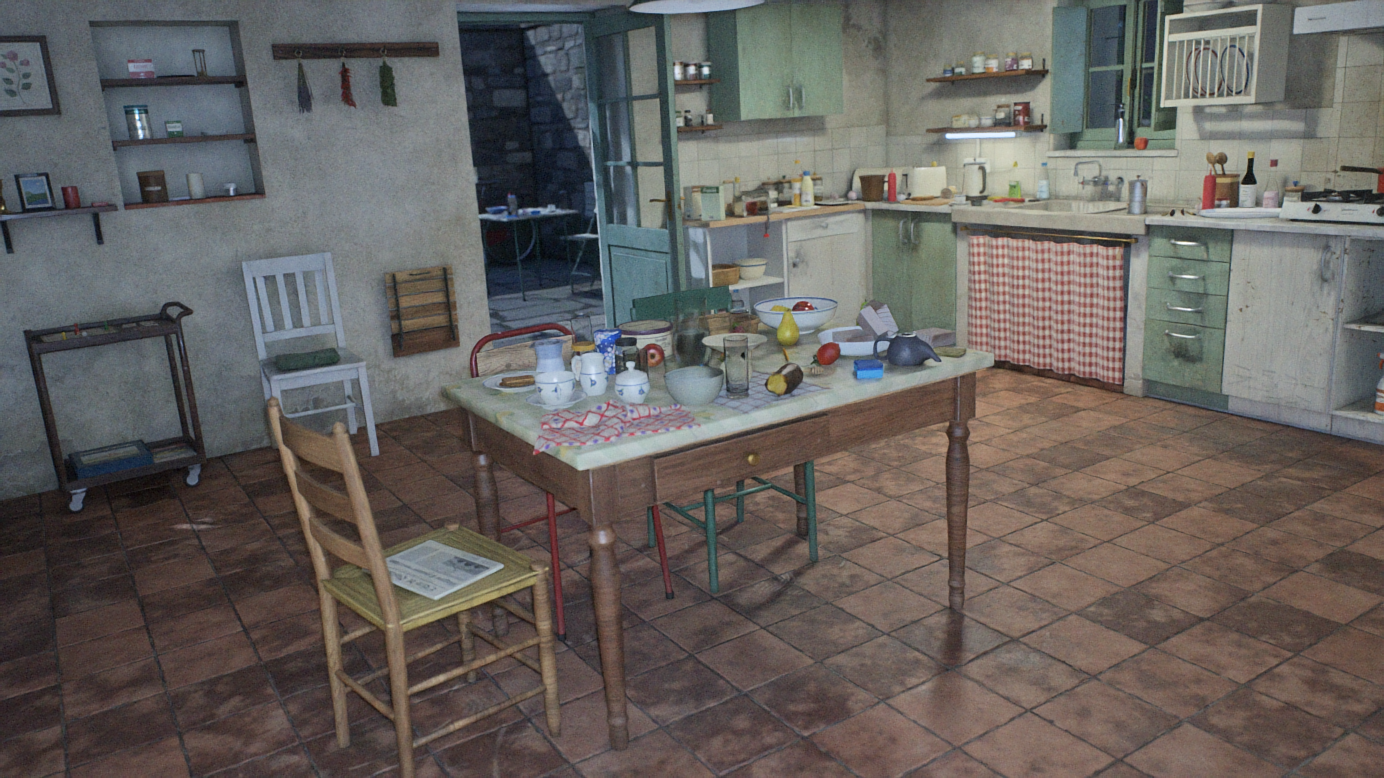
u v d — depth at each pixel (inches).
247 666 116.77
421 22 202.53
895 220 244.38
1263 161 192.18
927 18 254.13
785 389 99.78
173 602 134.17
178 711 108.13
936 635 114.38
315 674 113.96
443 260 213.67
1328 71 180.42
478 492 115.04
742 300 256.01
